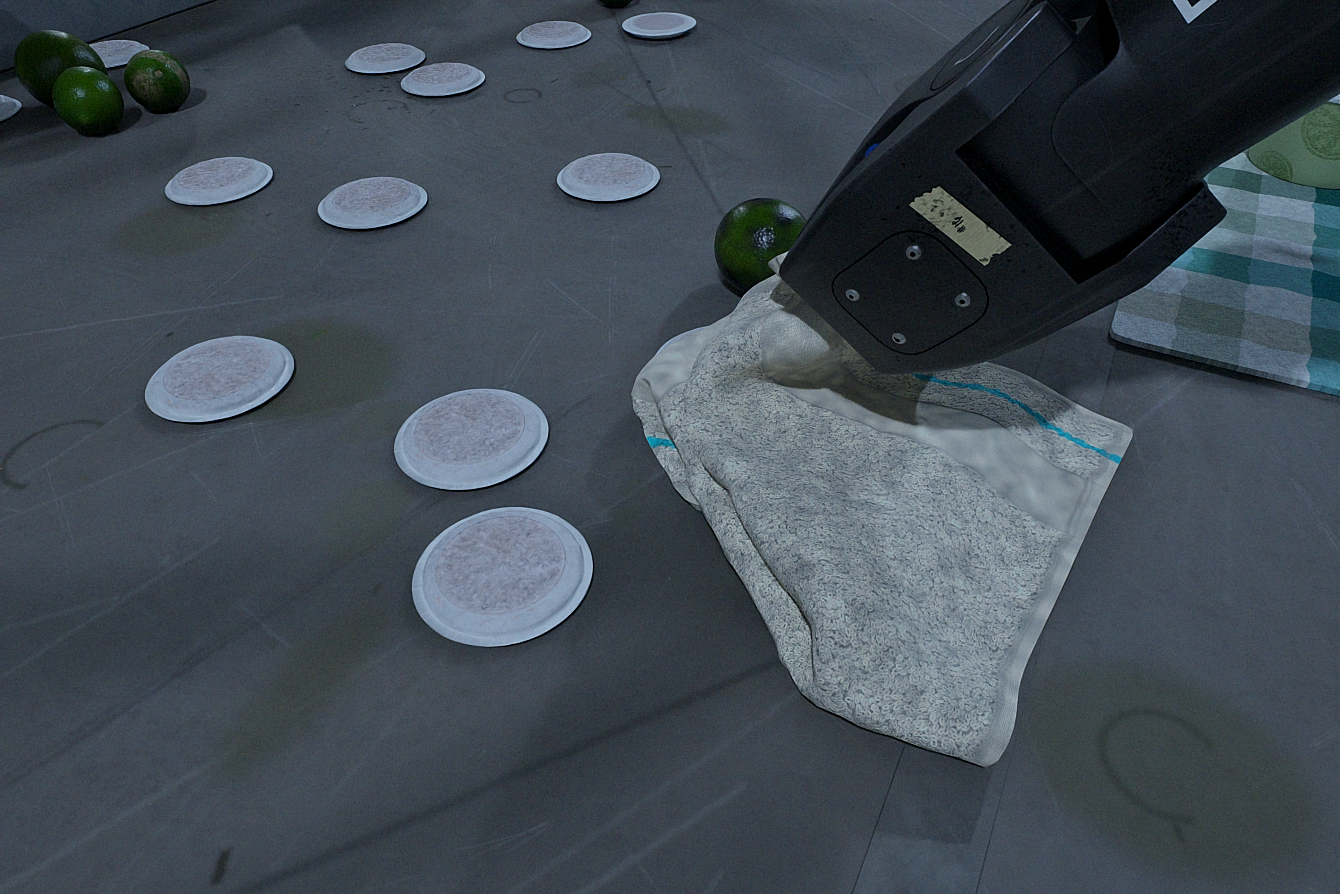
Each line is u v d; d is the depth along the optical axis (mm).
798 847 270
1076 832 272
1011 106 252
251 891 262
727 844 271
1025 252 275
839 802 280
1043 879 262
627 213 575
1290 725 297
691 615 335
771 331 362
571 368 452
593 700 309
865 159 290
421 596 340
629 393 436
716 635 328
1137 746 293
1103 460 388
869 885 260
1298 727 297
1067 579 345
